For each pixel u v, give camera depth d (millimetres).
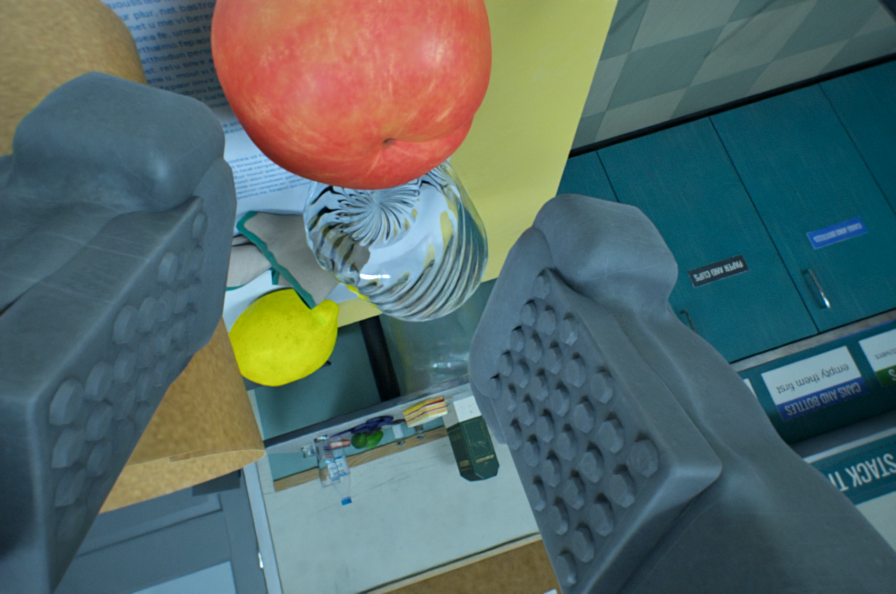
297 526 2261
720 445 50
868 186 2010
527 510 2258
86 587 2218
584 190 2032
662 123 2180
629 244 66
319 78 143
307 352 430
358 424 1746
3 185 51
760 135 2077
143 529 2283
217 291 67
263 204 324
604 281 65
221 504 2296
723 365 64
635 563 53
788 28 1821
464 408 2018
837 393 2330
